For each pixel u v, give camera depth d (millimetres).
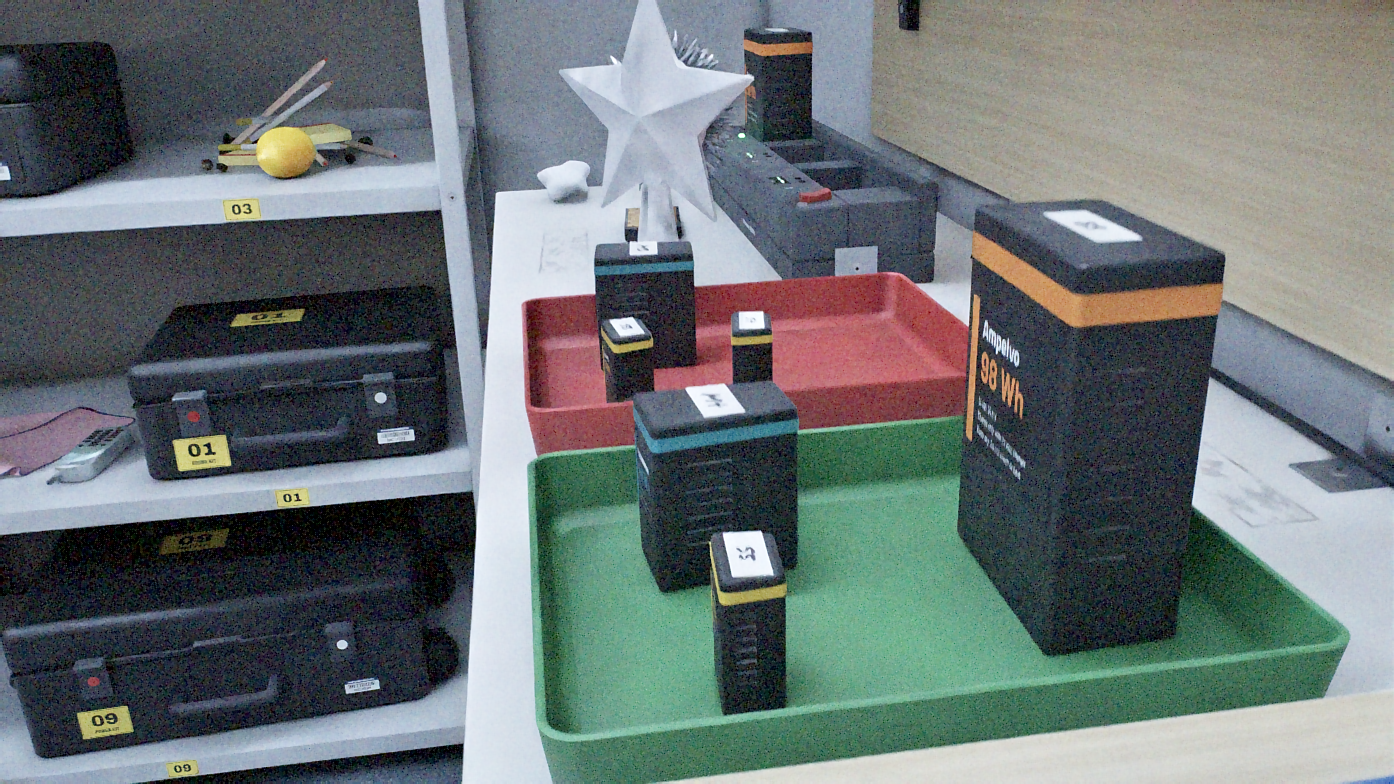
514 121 1816
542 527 467
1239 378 667
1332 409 590
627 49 787
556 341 735
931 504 509
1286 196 593
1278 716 275
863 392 569
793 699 380
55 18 1668
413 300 1613
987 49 955
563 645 411
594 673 397
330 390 1435
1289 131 587
